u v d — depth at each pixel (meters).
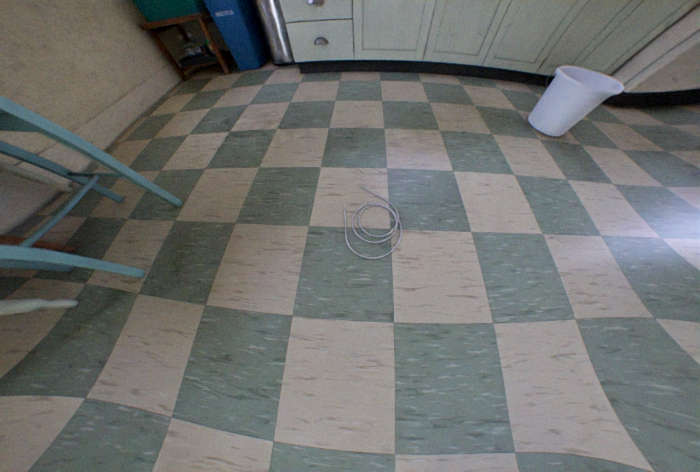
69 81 0.791
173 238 0.617
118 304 0.500
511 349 0.422
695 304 0.440
